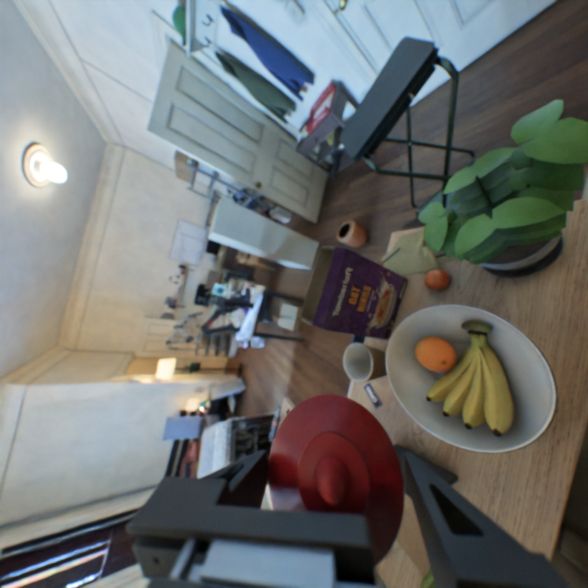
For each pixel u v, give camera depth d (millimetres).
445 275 451
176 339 4488
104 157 3526
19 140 1977
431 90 1646
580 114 935
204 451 1768
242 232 2122
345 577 58
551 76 1049
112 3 1615
